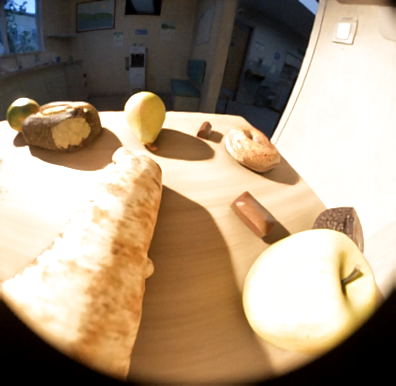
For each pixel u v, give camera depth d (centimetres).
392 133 13.6
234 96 346.9
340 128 30.3
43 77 92.8
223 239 9.3
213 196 12.9
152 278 6.2
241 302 5.2
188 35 226.2
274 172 17.1
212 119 29.2
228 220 10.8
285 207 12.3
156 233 9.0
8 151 10.3
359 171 23.5
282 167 18.3
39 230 5.8
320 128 38.2
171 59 252.4
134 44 193.0
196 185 13.8
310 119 42.3
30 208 6.8
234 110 282.3
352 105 25.1
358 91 22.3
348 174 27.2
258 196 13.4
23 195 7.3
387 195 13.8
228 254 8.3
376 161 18.3
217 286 6.2
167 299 5.2
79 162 13.2
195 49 217.1
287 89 302.7
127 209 5.9
